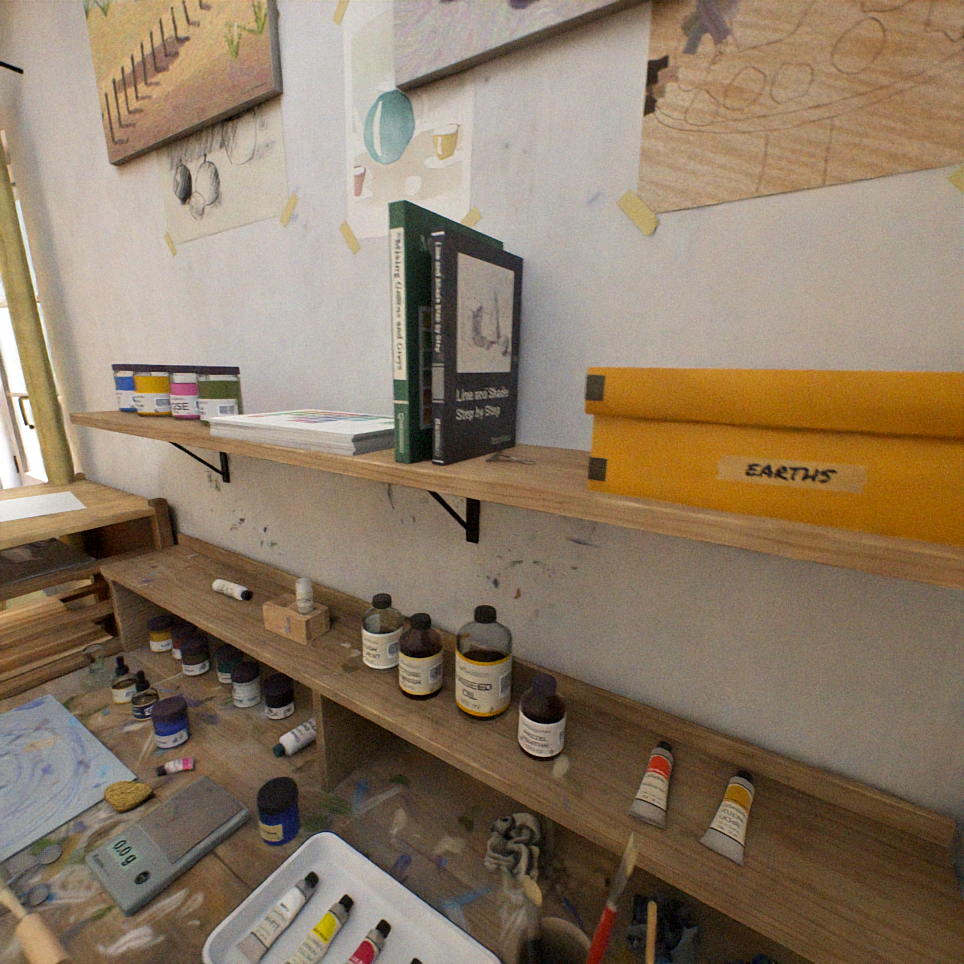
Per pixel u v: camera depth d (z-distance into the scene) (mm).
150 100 977
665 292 565
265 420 716
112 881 666
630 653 689
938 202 431
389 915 647
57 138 1257
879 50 430
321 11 737
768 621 582
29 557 1270
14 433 2157
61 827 764
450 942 605
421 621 697
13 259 1334
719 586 603
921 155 430
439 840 752
